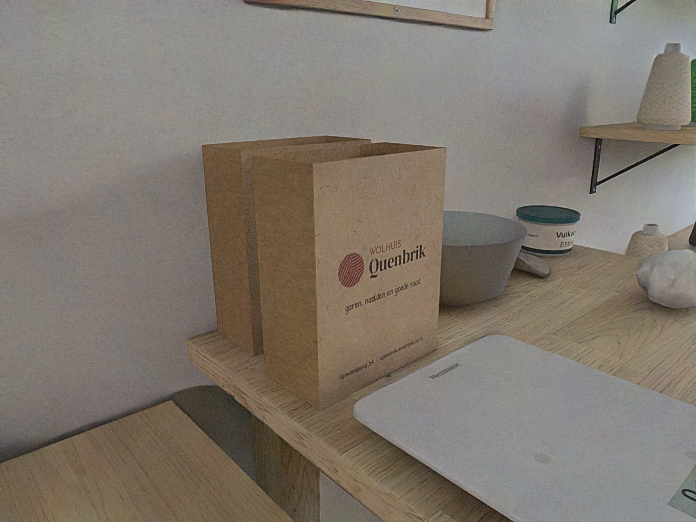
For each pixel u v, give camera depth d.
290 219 0.444
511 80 0.935
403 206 0.491
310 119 0.669
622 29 1.177
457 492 0.374
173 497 0.432
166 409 0.556
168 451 0.489
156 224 0.567
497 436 0.400
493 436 0.400
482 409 0.434
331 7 0.634
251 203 0.525
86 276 0.531
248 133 0.616
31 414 0.524
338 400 0.489
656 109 1.053
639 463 0.366
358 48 0.693
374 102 0.733
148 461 0.476
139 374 0.593
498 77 0.907
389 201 0.476
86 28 0.479
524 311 0.682
